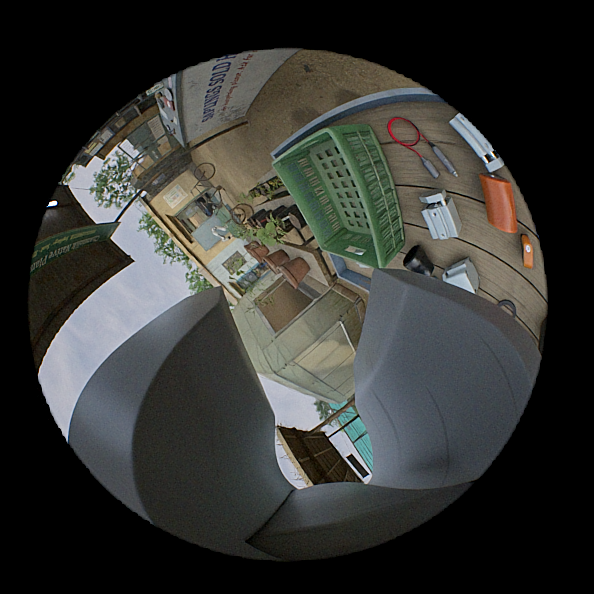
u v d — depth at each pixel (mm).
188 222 8007
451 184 142
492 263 145
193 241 5863
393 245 391
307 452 1583
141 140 880
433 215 208
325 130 170
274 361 2839
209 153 2532
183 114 374
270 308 3803
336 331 2832
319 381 3575
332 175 441
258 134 1200
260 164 1827
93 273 689
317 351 2855
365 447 5282
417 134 107
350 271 882
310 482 1032
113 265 1008
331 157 357
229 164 2471
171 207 4667
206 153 2627
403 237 389
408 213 326
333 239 610
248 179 2549
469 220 159
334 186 477
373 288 56
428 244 335
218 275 7118
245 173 2406
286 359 2742
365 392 58
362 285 775
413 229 351
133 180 2158
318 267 953
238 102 572
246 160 1953
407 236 392
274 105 647
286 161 384
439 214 193
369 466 3561
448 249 275
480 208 107
